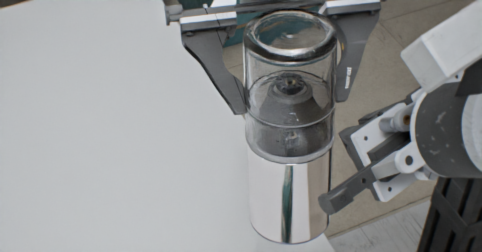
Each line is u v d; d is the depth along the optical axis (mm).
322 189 671
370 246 1256
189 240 939
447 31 405
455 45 404
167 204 975
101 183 997
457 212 875
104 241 936
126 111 1083
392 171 480
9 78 1126
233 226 954
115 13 1228
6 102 1093
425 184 1967
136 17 1221
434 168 479
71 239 938
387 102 2163
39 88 1112
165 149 1037
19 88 1112
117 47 1173
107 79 1126
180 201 979
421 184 1966
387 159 484
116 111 1083
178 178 1004
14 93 1105
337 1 640
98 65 1146
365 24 650
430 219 932
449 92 464
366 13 650
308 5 662
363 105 2154
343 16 649
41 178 1001
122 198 981
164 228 951
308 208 673
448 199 884
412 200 1932
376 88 2200
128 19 1218
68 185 994
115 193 986
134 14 1226
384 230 1278
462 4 2467
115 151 1034
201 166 1018
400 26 2386
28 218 958
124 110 1085
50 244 932
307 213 676
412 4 2461
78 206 971
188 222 957
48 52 1164
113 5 1241
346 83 648
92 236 941
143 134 1055
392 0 2473
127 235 943
